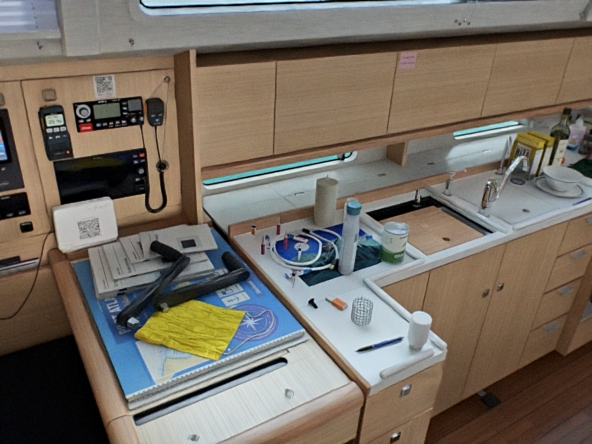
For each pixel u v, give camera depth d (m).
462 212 1.880
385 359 1.200
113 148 1.535
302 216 1.760
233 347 1.217
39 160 1.440
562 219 1.907
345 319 1.317
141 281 1.388
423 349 1.235
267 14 1.351
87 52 1.196
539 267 1.987
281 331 1.274
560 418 2.206
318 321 1.305
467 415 2.194
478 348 2.018
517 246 1.821
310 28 1.446
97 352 1.196
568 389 2.353
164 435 1.019
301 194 1.922
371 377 1.148
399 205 1.936
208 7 1.299
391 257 1.534
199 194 1.606
